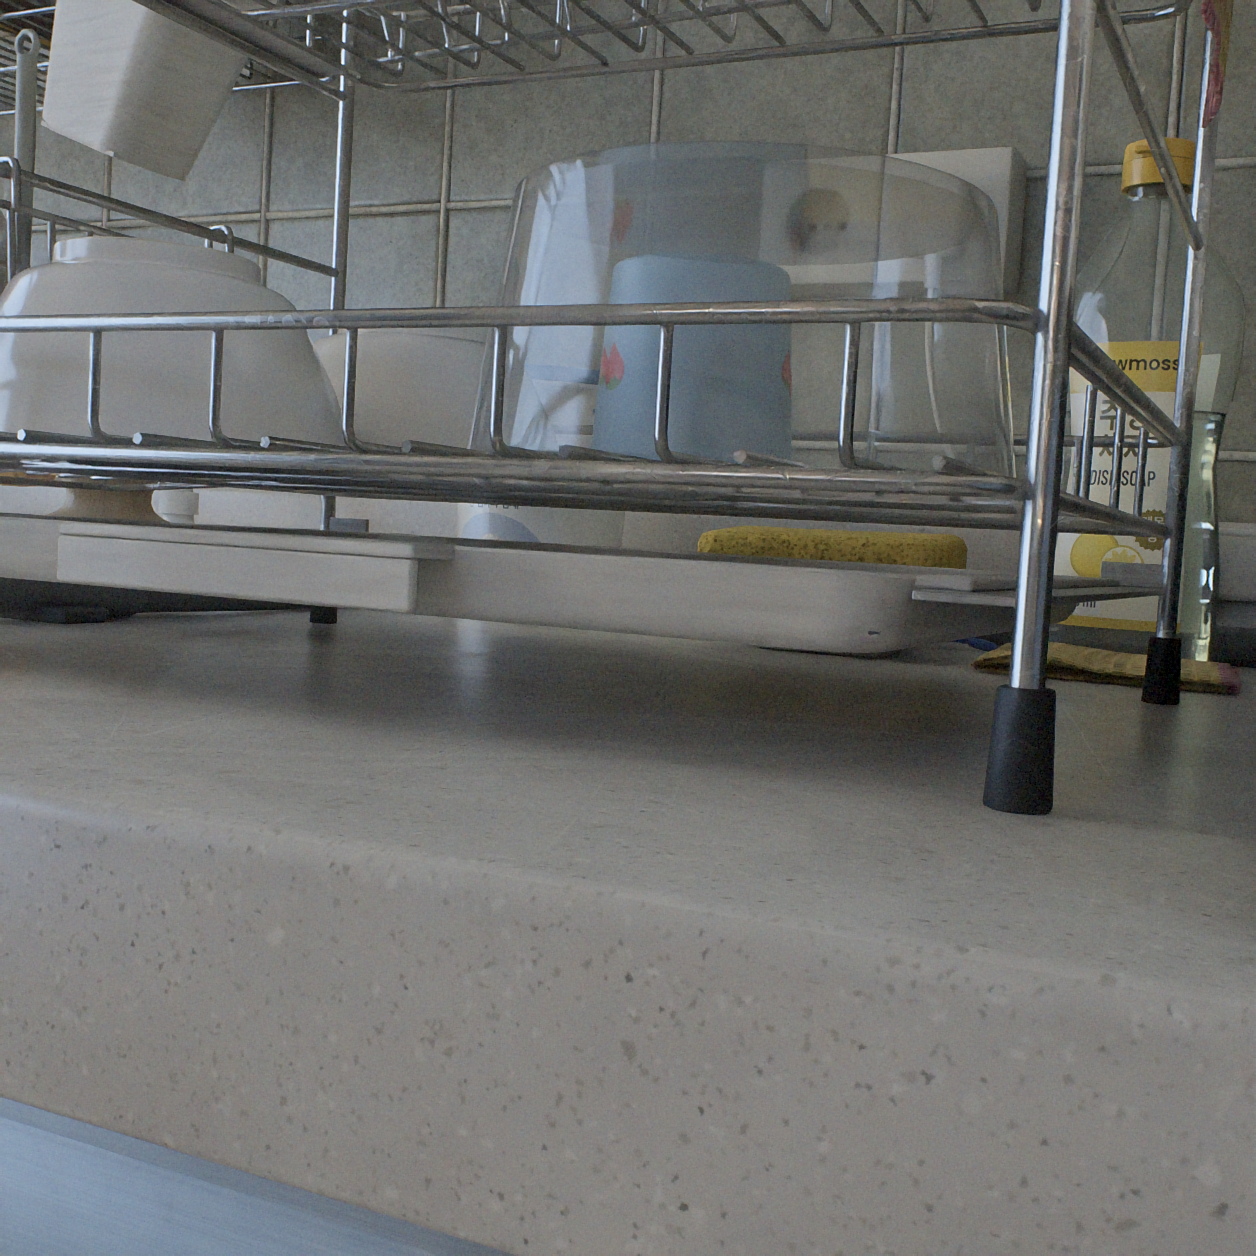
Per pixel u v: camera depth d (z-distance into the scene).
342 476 0.414
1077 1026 0.157
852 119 0.896
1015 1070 0.160
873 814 0.246
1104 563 0.485
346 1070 0.199
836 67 0.899
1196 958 0.166
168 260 0.395
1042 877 0.204
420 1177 0.195
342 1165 0.200
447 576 0.313
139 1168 0.263
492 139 1.007
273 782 0.243
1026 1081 0.159
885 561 0.598
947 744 0.343
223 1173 0.236
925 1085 0.164
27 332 0.346
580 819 0.226
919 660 0.612
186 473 0.440
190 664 0.424
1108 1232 0.156
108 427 0.369
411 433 0.482
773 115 0.918
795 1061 0.171
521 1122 0.187
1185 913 0.188
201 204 1.122
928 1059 0.164
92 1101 0.220
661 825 0.225
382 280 1.051
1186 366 0.471
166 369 0.375
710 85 0.936
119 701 0.333
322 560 0.306
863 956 0.168
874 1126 0.167
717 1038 0.175
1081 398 0.658
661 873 0.193
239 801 0.225
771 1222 0.173
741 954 0.173
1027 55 0.849
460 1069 0.191
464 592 0.312
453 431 0.486
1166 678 0.475
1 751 0.257
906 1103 0.165
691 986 0.176
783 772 0.286
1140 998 0.155
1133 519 0.390
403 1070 0.195
